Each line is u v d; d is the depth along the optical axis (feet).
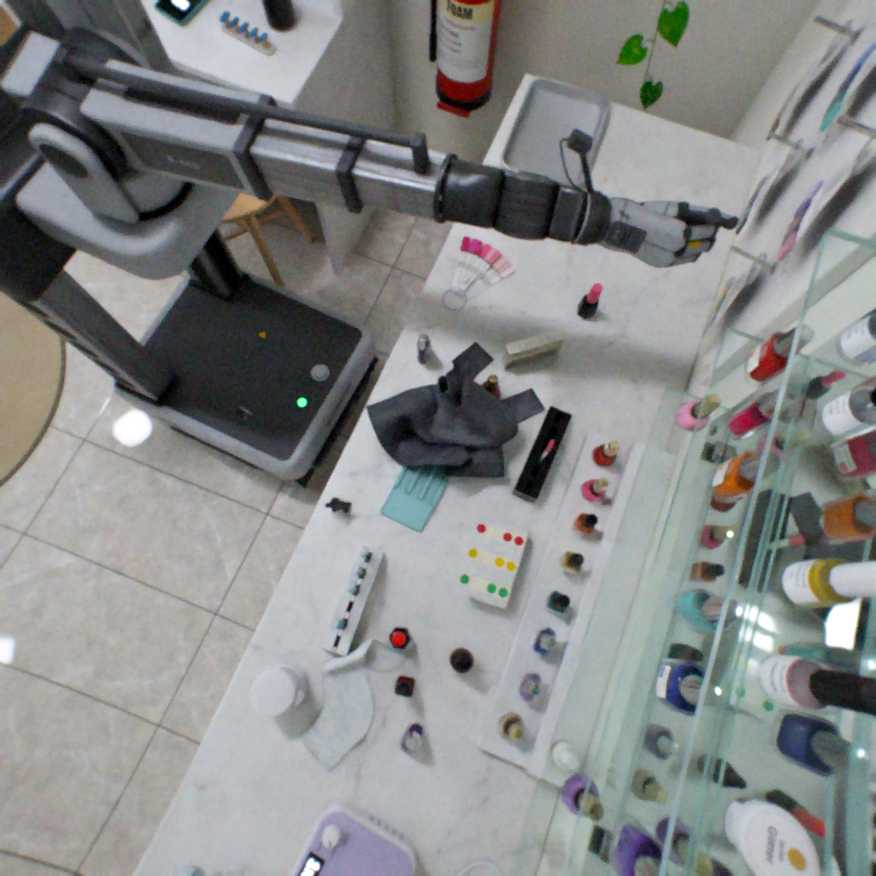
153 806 5.288
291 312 5.744
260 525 6.004
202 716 5.493
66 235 3.272
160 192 3.119
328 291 6.786
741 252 2.575
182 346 5.606
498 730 2.756
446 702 2.925
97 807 5.284
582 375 3.446
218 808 2.769
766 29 4.568
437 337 3.487
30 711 5.477
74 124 2.644
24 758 5.380
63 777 5.342
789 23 4.502
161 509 6.020
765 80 4.858
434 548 3.135
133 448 6.191
